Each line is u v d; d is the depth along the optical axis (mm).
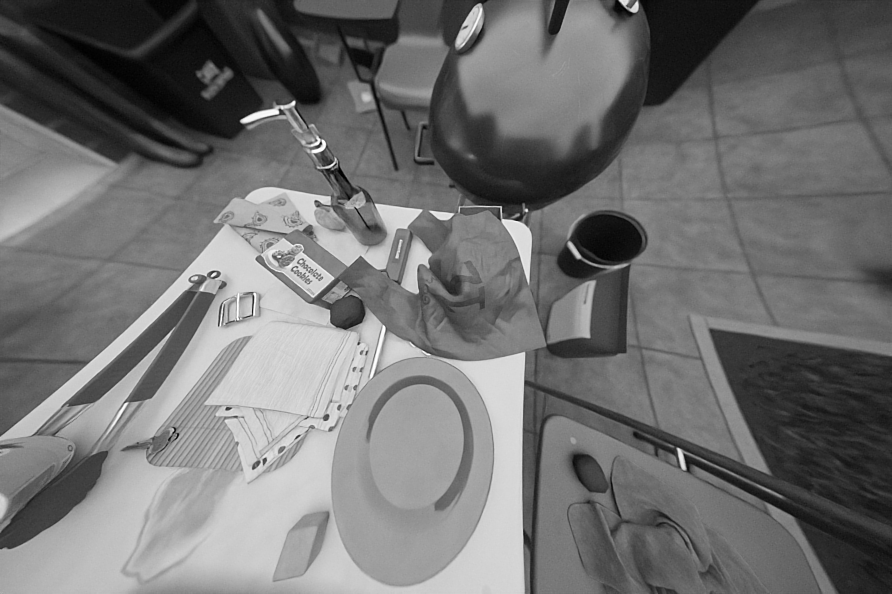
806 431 877
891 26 1529
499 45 384
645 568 415
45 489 270
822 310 1020
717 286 1069
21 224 1343
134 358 324
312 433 288
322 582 246
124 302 1177
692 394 914
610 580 410
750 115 1424
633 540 434
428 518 243
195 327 340
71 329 1138
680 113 1484
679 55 1345
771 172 1276
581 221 973
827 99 1408
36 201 1394
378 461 267
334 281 315
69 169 1478
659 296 1061
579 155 401
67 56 1416
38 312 1174
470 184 461
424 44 1170
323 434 286
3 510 231
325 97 1768
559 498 463
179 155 1467
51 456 274
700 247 1145
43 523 272
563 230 1228
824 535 784
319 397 284
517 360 306
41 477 261
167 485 283
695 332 991
